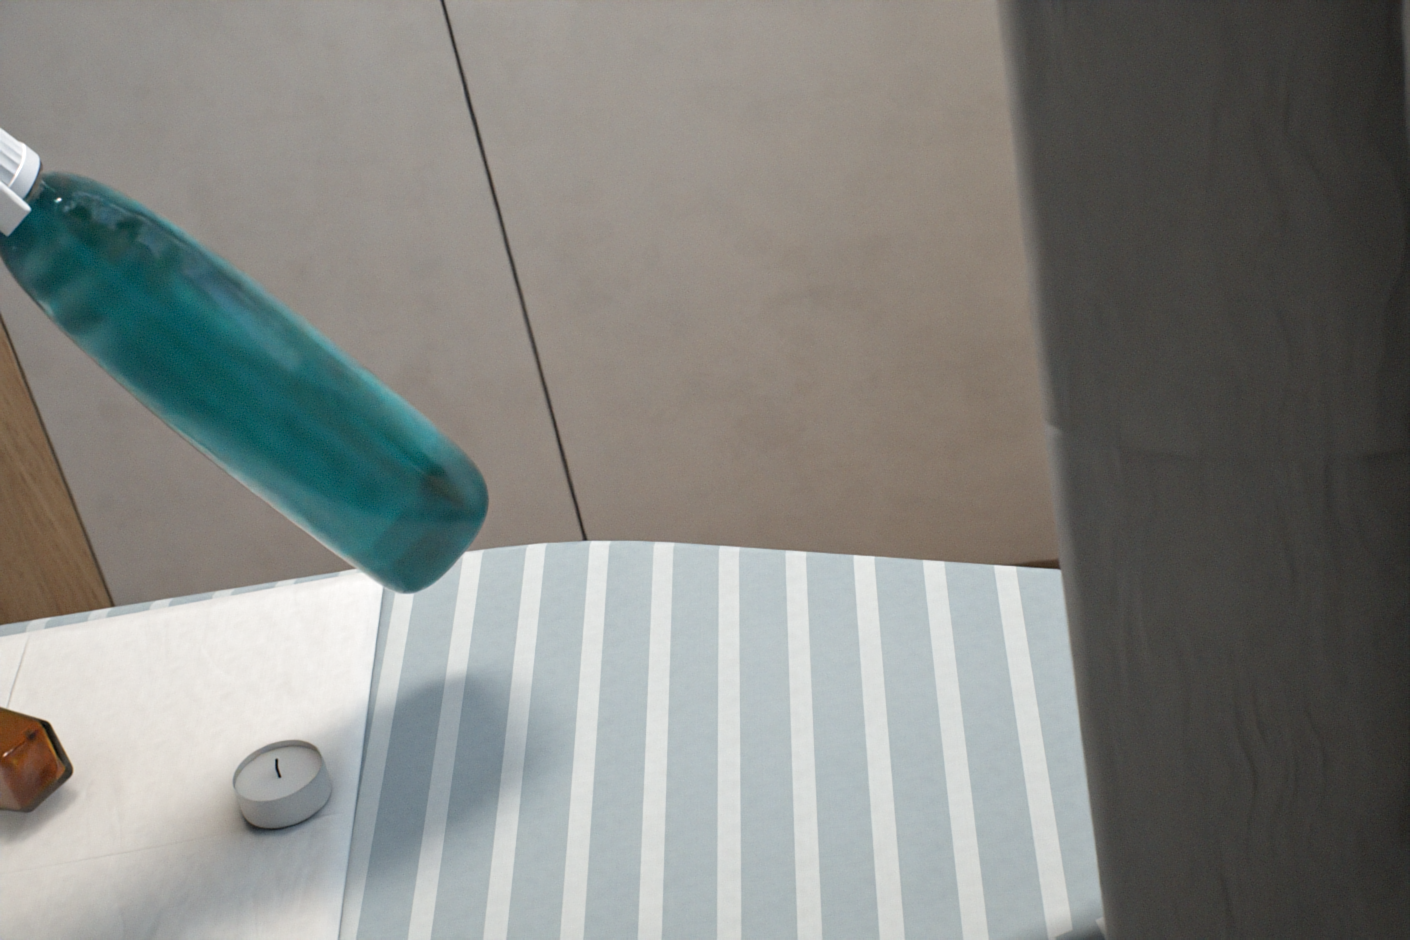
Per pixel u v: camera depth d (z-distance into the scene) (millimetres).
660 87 2214
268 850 1059
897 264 2306
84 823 1099
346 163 2255
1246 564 644
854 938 957
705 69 2205
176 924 1034
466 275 2315
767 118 2230
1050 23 587
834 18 2179
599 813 1042
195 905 1041
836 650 1099
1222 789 692
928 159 2250
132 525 2464
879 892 974
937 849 987
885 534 2465
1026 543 2470
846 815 1013
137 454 2421
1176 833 709
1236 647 661
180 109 2228
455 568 1204
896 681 1075
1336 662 653
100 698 1170
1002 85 2211
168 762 1122
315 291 2325
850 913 968
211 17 2182
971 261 2304
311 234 2293
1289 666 659
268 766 1084
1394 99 559
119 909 1049
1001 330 2343
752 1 2171
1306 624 649
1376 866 692
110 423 2402
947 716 1050
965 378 2370
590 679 1115
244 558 2485
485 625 1163
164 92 2220
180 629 1203
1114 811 718
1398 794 676
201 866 1060
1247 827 696
